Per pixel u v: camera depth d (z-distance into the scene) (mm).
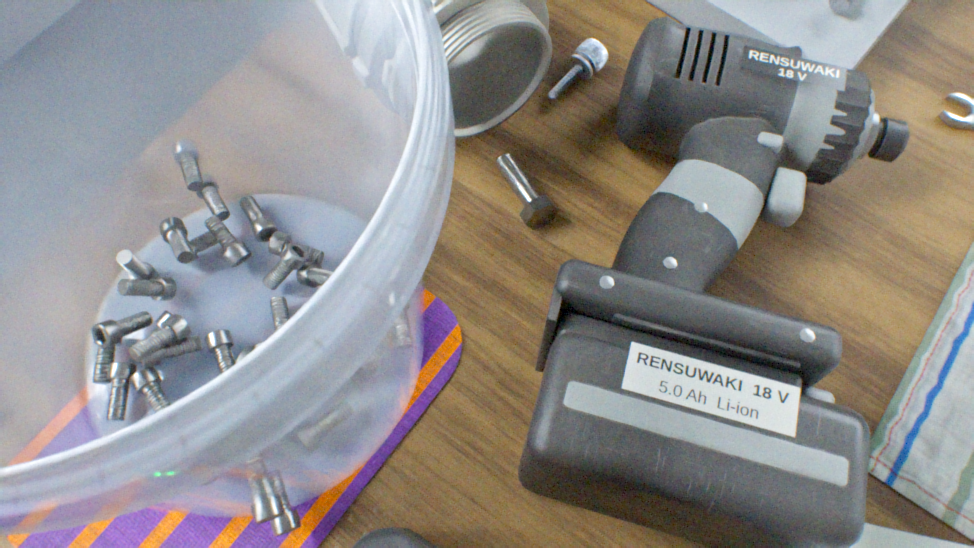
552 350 277
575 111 410
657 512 280
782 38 430
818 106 342
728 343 284
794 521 249
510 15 331
